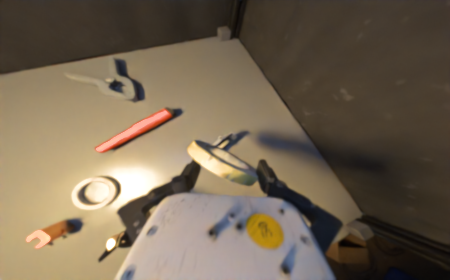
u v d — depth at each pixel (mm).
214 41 503
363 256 1002
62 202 334
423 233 287
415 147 230
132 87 398
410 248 289
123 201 347
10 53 357
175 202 86
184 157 389
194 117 422
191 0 378
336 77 288
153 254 57
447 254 245
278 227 70
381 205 338
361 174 348
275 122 446
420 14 169
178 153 390
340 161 384
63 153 361
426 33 171
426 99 198
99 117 393
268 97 467
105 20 355
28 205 325
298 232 69
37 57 387
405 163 255
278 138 433
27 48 359
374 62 225
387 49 206
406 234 303
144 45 457
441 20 158
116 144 351
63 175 348
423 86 194
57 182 343
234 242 62
